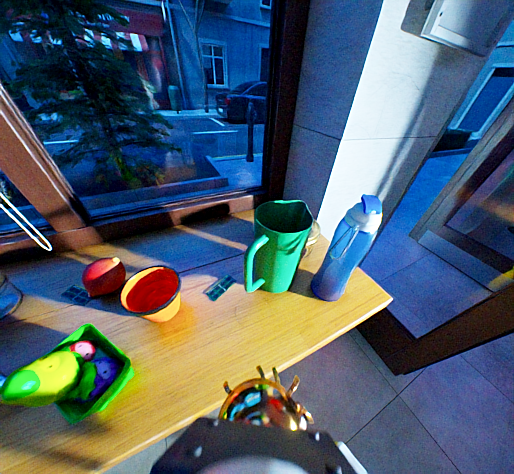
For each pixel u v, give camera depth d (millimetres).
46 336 297
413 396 910
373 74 320
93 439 214
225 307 360
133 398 246
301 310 364
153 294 355
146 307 338
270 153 550
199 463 64
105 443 212
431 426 824
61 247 437
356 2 284
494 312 553
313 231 429
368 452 755
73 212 405
